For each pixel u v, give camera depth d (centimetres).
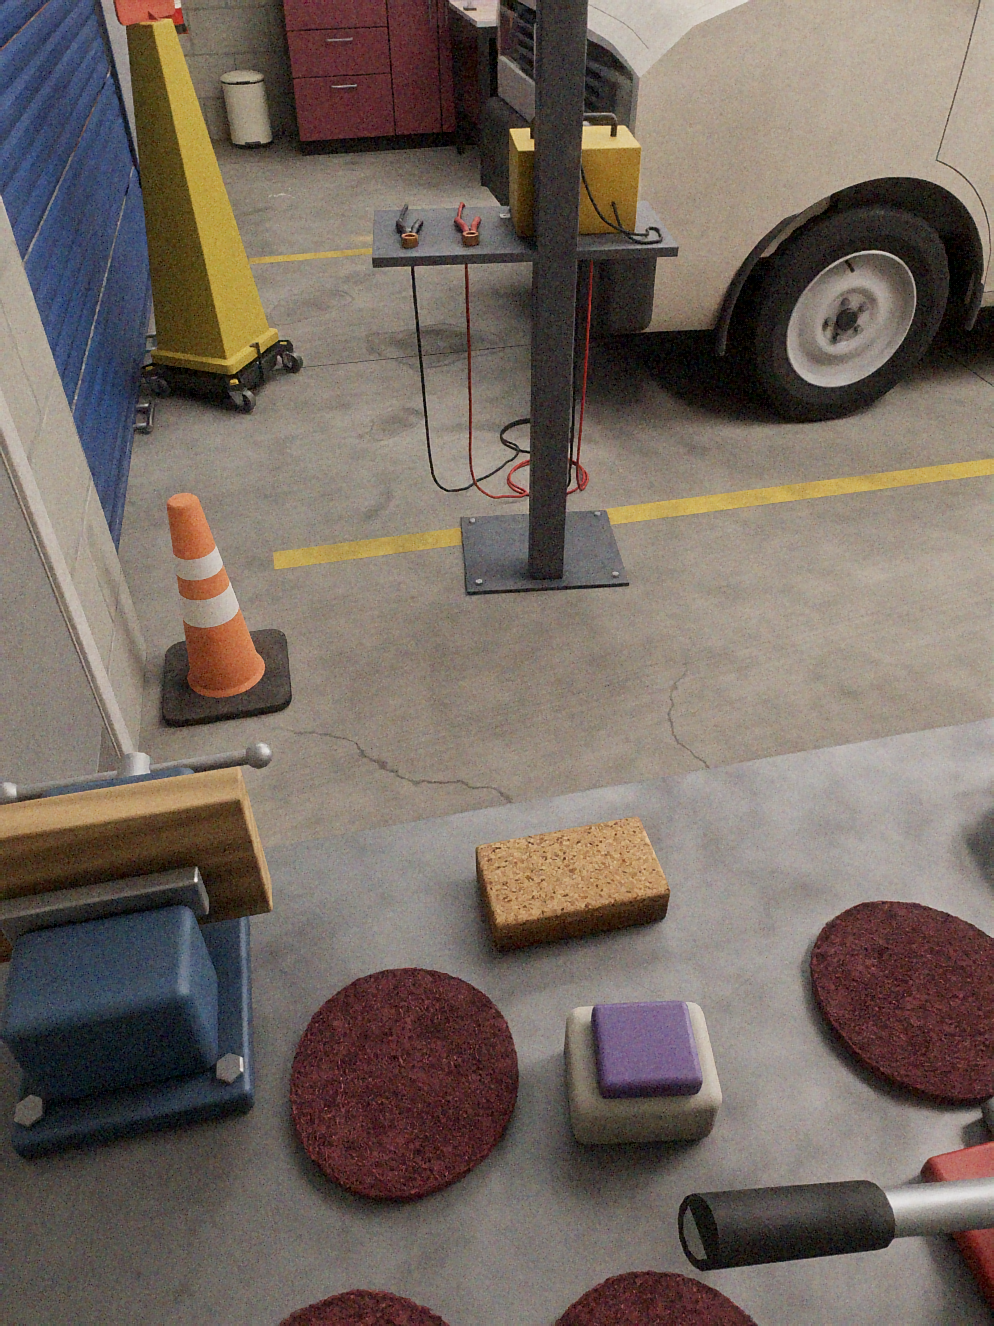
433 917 60.1
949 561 243.9
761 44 227.8
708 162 244.7
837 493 269.2
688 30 224.9
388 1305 43.5
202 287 293.7
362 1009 54.5
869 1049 52.4
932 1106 50.9
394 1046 52.9
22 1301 44.5
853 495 268.5
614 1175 48.4
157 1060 48.5
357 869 62.9
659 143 240.4
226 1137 50.0
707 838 64.6
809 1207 32.1
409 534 255.4
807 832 64.9
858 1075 52.2
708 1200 31.1
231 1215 47.2
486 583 236.5
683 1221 31.8
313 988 56.4
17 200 216.9
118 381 298.3
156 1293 44.7
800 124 240.0
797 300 272.5
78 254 269.8
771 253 269.6
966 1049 52.4
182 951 47.7
